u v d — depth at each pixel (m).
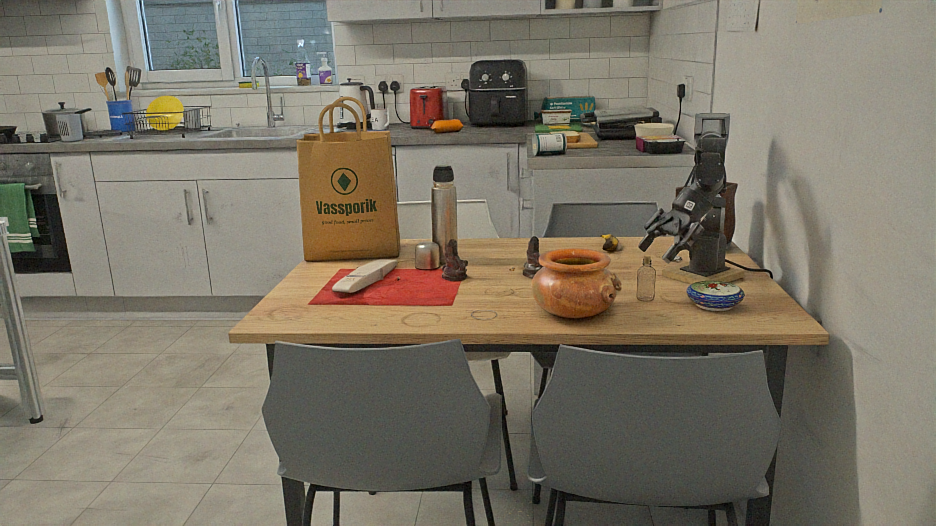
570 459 1.316
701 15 2.561
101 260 3.582
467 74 3.756
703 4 2.531
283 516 2.121
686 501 1.325
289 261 3.507
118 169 3.441
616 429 1.261
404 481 1.391
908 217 1.196
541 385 2.491
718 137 1.625
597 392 1.241
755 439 1.247
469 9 3.375
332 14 3.429
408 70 3.783
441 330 1.487
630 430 1.255
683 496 1.313
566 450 1.309
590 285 1.468
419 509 2.134
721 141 1.587
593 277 1.481
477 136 3.243
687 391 1.207
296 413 1.334
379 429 1.326
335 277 1.848
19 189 3.433
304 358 1.279
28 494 2.267
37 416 2.696
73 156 3.440
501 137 3.236
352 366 1.269
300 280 1.838
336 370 1.277
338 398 1.304
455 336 1.473
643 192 2.548
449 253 1.786
